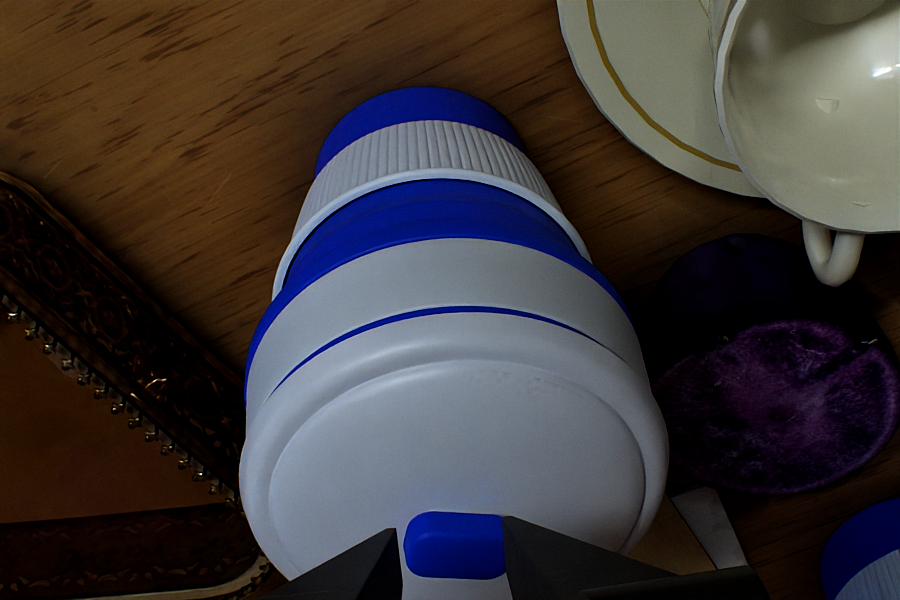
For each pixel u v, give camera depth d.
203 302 0.398
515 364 0.259
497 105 0.367
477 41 0.355
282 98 0.360
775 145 0.319
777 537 0.479
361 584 0.189
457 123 0.338
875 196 0.319
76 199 0.374
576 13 0.333
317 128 0.367
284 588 0.190
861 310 0.384
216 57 0.352
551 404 0.261
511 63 0.359
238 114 0.362
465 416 0.260
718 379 0.381
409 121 0.343
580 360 0.262
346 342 0.260
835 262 0.326
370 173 0.317
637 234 0.395
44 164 0.366
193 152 0.368
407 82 0.360
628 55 0.344
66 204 0.375
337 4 0.345
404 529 0.274
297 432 0.265
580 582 0.180
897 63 0.339
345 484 0.267
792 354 0.377
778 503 0.468
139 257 0.387
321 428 0.262
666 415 0.390
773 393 0.389
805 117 0.335
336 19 0.348
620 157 0.379
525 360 0.259
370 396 0.258
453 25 0.351
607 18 0.337
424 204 0.298
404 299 0.266
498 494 0.270
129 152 0.366
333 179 0.326
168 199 0.376
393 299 0.267
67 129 0.361
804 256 0.386
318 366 0.261
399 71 0.358
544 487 0.271
